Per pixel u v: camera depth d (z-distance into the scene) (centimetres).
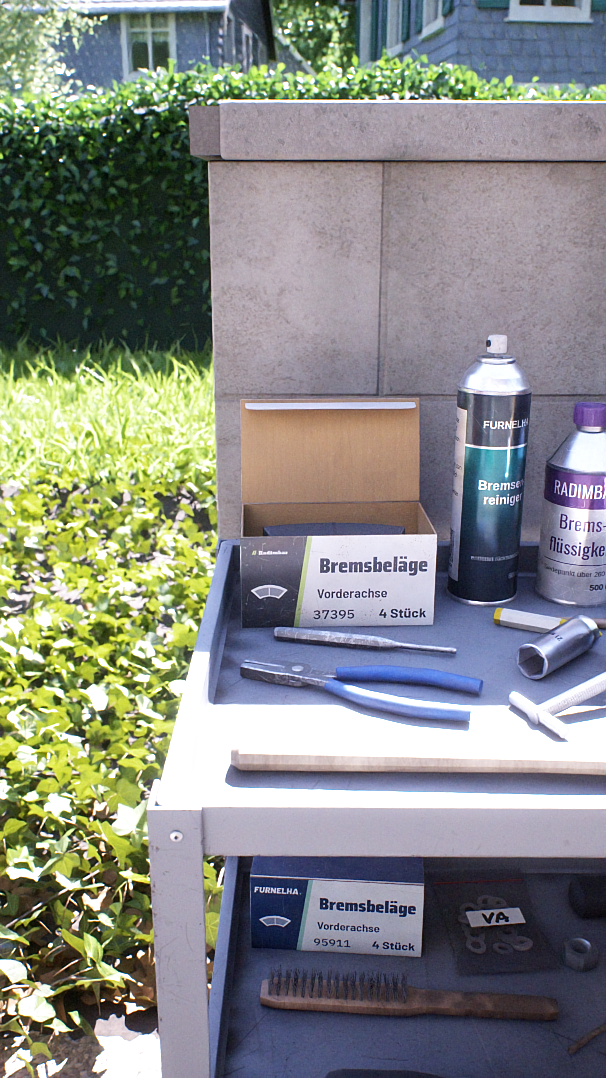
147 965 157.8
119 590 296.6
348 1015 89.6
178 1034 60.0
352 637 81.6
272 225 93.8
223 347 97.5
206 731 69.0
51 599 300.4
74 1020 142.3
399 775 63.9
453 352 97.5
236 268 95.1
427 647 80.5
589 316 96.4
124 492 438.6
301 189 92.8
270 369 98.2
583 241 94.2
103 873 180.9
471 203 93.1
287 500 92.1
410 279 95.3
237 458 101.1
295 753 63.1
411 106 89.4
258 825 55.7
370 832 55.8
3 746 193.0
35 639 268.5
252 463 91.7
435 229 93.9
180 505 408.9
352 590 85.0
